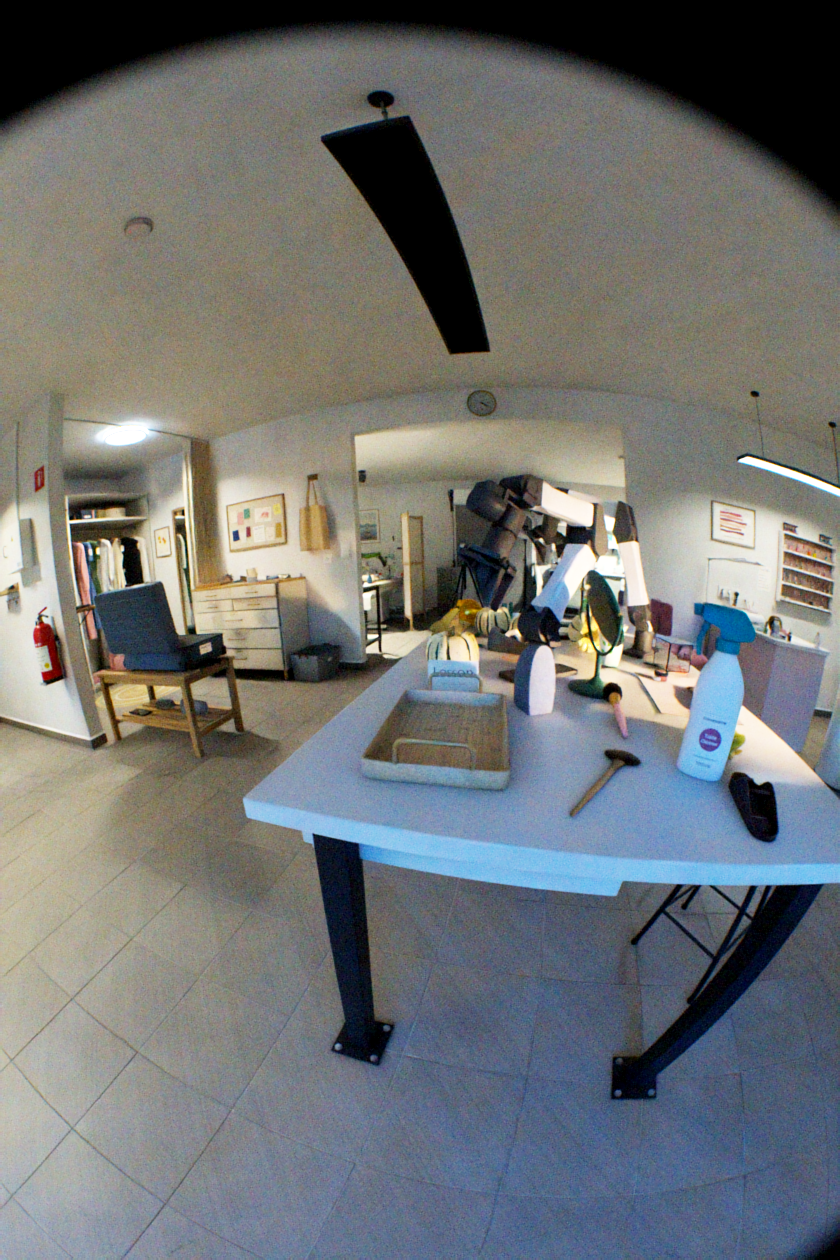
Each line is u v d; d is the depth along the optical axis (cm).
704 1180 23.7
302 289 119.5
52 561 195.9
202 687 362.3
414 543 568.4
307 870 140.2
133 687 382.2
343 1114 61.3
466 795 45.7
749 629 34.0
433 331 165.2
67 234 38.9
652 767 47.2
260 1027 82.8
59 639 218.6
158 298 102.1
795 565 194.1
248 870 140.3
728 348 95.5
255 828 164.3
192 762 222.4
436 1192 42.1
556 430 328.0
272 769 211.8
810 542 178.6
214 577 397.0
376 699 77.3
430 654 87.0
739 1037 53.2
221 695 335.7
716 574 233.9
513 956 99.4
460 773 46.1
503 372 213.7
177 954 103.2
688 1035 43.8
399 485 689.3
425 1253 28.5
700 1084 47.2
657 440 212.4
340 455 309.8
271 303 128.6
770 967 67.0
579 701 71.5
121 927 110.4
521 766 50.8
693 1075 50.3
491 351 184.1
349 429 297.3
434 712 68.7
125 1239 22.6
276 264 96.8
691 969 79.0
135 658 221.1
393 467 552.6
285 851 150.3
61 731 257.7
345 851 51.6
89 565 350.3
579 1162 41.5
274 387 238.8
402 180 29.7
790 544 188.7
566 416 233.7
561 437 348.3
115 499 369.6
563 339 152.1
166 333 135.0
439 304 83.4
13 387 123.6
